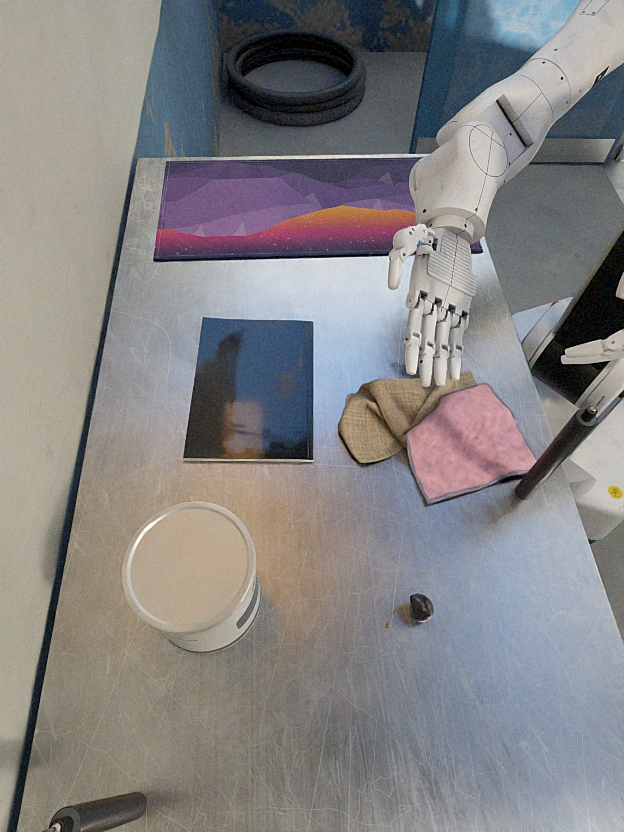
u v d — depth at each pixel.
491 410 0.649
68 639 0.515
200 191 0.871
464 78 2.071
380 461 0.625
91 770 0.461
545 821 0.450
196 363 0.683
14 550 0.479
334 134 2.480
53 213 0.593
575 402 1.079
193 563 0.443
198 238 0.812
